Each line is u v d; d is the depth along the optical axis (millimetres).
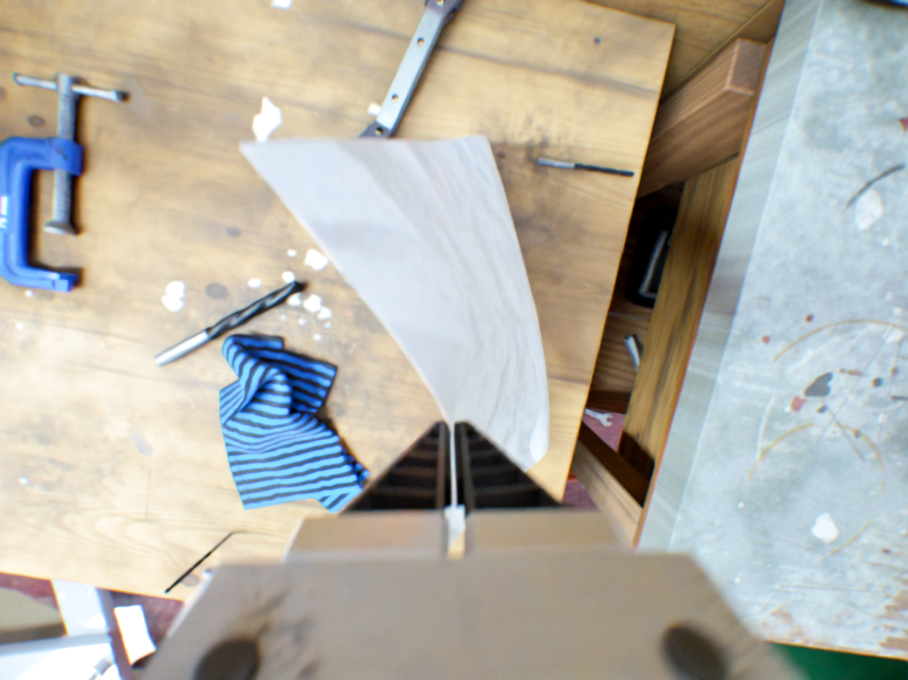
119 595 1318
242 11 311
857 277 265
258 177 328
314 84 320
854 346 271
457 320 134
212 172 327
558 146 333
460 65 322
